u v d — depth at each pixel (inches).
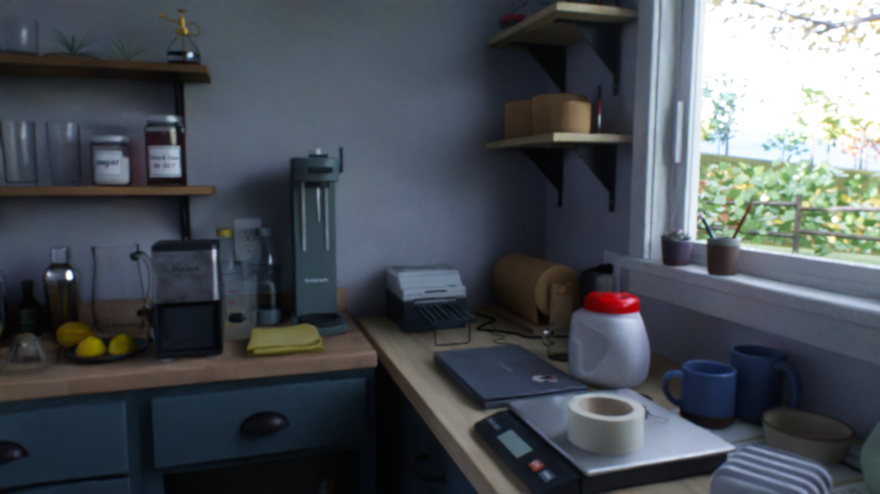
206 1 63.55
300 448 54.16
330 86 68.33
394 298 67.70
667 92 56.60
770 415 37.57
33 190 54.56
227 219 66.60
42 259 61.66
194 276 51.53
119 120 62.35
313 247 64.14
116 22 61.29
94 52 58.67
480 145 74.51
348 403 55.03
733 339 48.56
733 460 29.60
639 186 58.27
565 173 72.97
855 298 39.39
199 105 64.47
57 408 48.05
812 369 41.83
